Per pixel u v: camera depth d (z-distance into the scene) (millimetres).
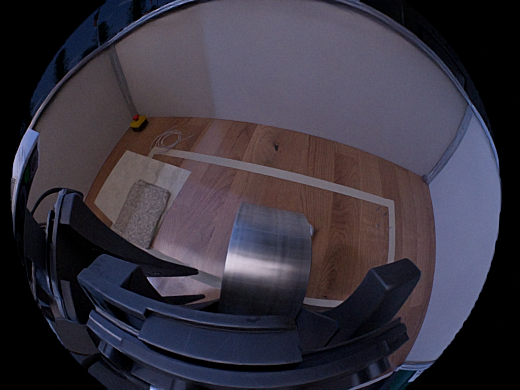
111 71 425
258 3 236
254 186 544
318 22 257
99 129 533
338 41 294
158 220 483
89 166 533
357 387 153
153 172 581
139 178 571
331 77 416
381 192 526
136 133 710
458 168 282
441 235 372
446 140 322
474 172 154
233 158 597
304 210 503
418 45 115
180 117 734
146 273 114
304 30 299
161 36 346
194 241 464
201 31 347
